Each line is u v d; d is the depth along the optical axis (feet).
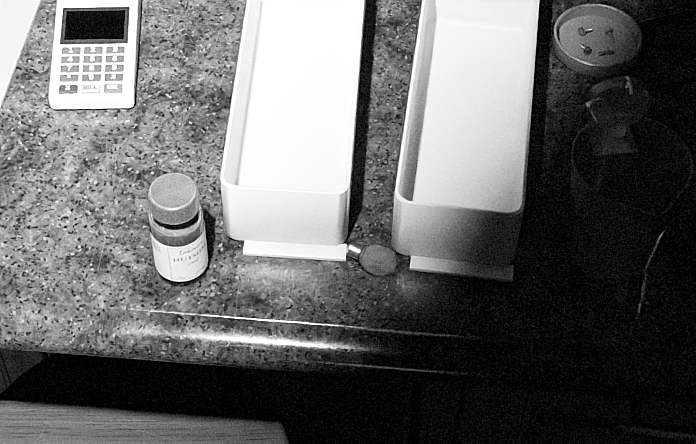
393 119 4.185
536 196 4.020
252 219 3.802
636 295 3.820
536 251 3.902
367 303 3.784
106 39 4.234
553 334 3.738
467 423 4.150
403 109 4.210
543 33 4.416
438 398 4.039
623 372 3.721
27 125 4.138
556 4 4.496
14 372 5.882
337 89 4.239
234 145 3.933
